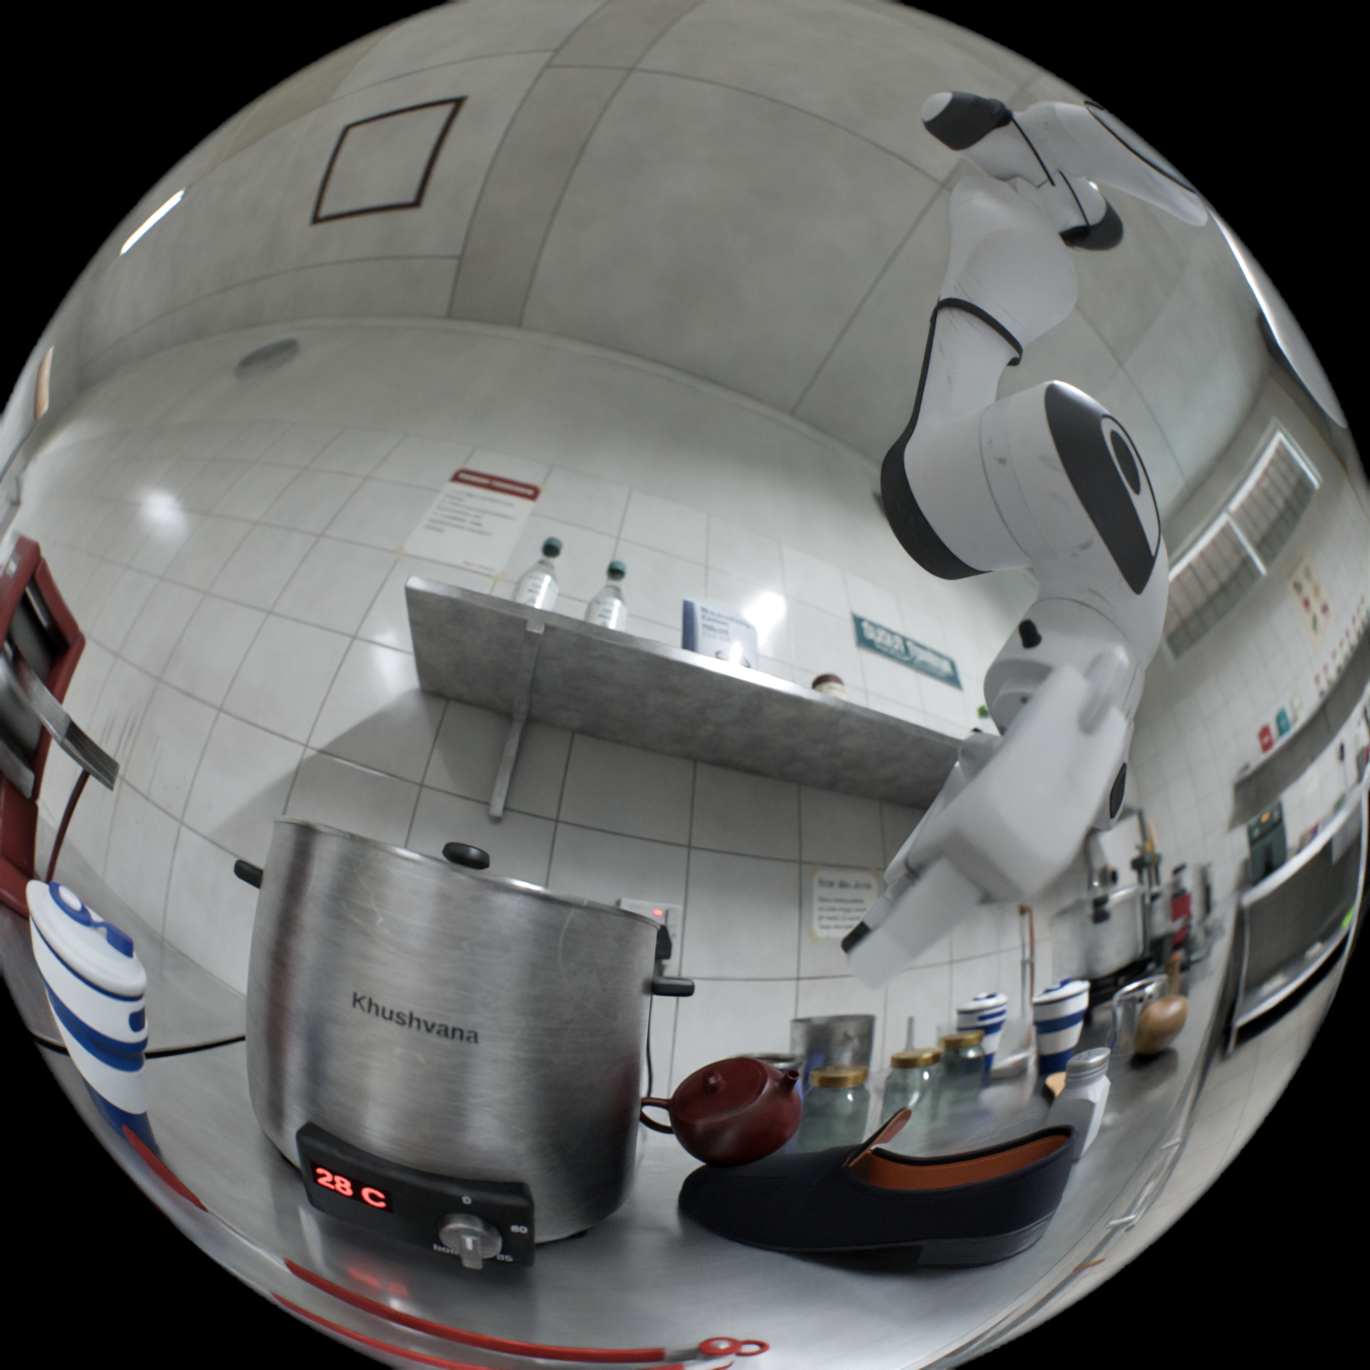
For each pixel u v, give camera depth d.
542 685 0.614
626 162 0.801
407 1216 0.074
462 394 1.075
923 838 0.161
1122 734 0.092
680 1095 0.255
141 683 0.413
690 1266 0.101
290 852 0.183
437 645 0.555
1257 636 0.836
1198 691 1.317
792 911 0.697
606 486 1.046
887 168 0.658
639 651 0.539
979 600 1.563
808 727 0.651
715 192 0.920
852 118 0.463
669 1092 0.489
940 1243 0.061
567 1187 0.137
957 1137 0.229
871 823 0.839
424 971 0.164
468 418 1.023
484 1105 0.141
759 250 1.130
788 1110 0.224
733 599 0.997
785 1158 0.191
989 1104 0.284
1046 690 0.108
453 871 0.192
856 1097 0.401
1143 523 0.122
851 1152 0.162
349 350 1.059
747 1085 0.243
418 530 0.796
